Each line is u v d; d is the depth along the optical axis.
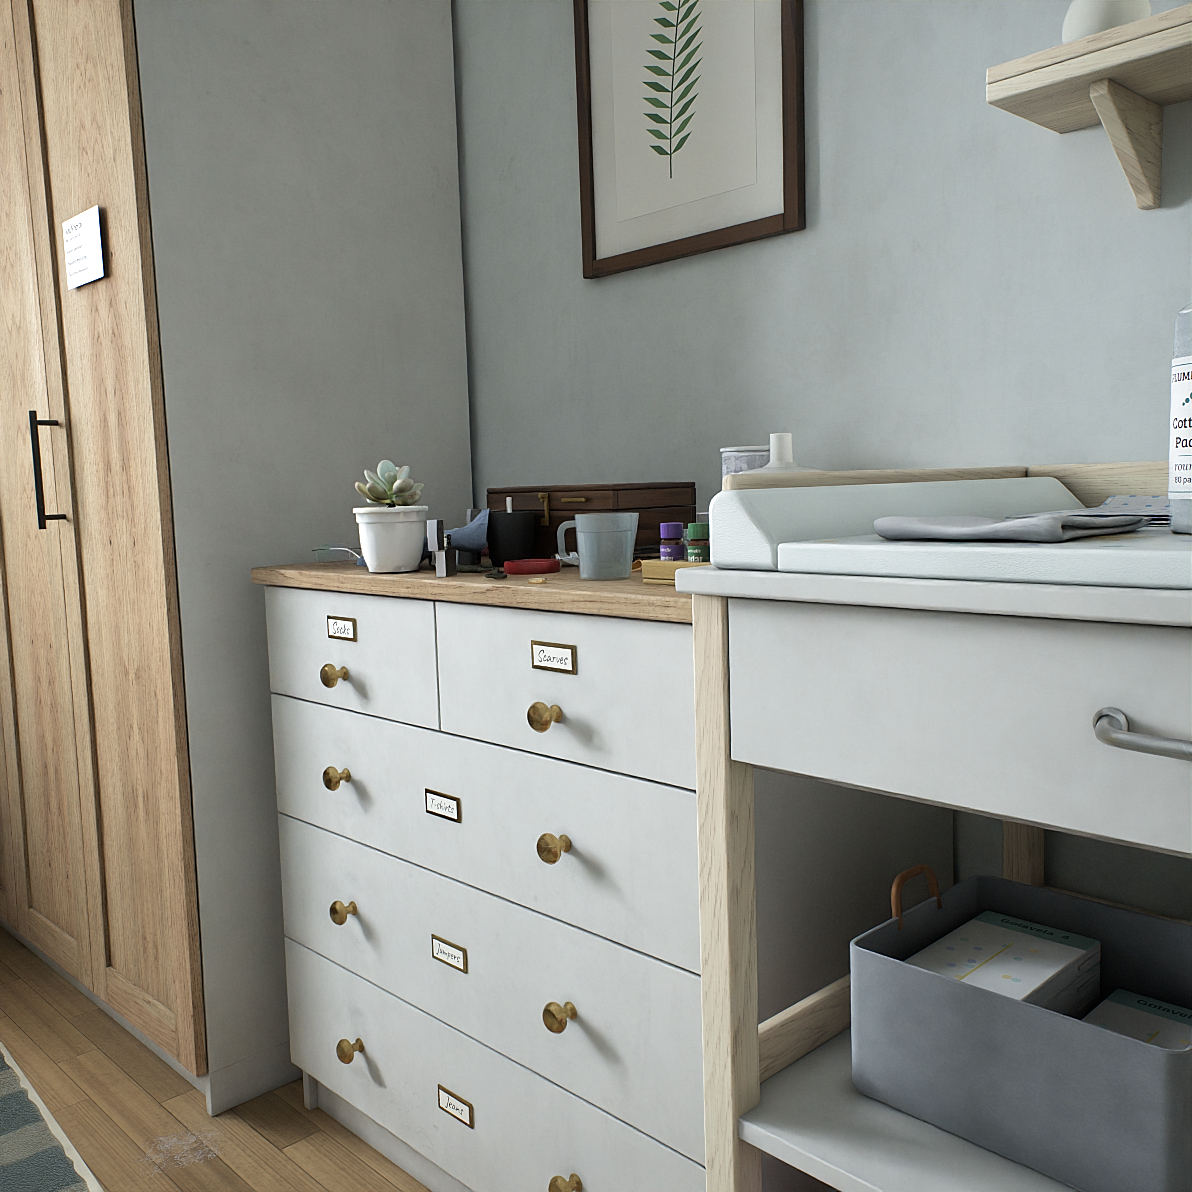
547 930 1.272
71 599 1.960
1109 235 1.230
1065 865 1.330
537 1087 1.312
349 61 1.838
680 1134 1.146
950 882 1.410
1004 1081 0.866
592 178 1.769
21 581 2.169
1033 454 1.311
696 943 1.105
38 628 2.123
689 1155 1.139
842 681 0.819
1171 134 1.178
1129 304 1.221
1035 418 1.306
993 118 1.311
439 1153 1.477
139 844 1.857
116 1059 1.959
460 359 2.021
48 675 2.107
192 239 1.673
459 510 2.037
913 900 1.349
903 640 0.779
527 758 1.270
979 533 0.758
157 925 1.831
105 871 1.982
